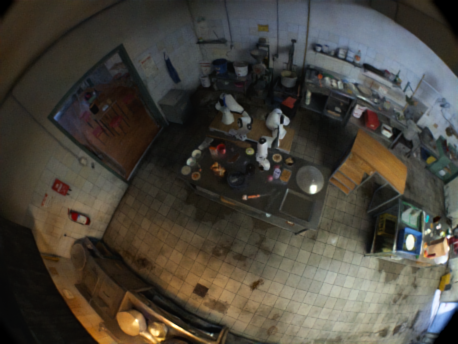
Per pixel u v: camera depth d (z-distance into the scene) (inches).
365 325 49.36
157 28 88.80
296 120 130.17
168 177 123.93
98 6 27.83
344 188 96.39
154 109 126.89
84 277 63.34
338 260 79.13
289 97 116.82
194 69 149.13
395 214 79.83
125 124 163.54
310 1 62.32
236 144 87.22
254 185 77.10
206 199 111.89
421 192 77.76
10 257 15.05
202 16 105.95
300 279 79.49
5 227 20.41
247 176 79.61
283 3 73.17
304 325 63.98
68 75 52.91
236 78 138.57
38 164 52.30
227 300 80.64
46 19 7.49
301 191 72.09
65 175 71.34
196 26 117.74
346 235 84.88
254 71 123.07
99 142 160.26
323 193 69.67
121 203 120.21
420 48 32.31
